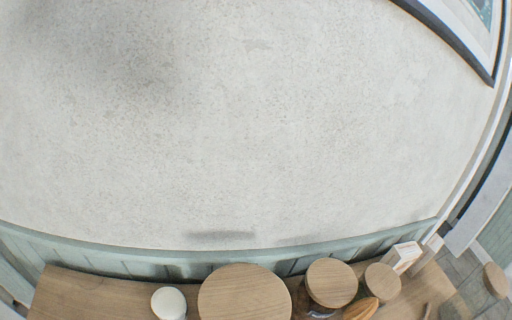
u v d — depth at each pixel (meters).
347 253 0.446
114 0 0.128
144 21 0.149
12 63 0.109
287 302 0.215
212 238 0.322
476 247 1.502
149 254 0.301
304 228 0.356
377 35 0.197
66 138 0.184
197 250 0.333
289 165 0.273
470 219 1.401
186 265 0.341
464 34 0.195
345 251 0.436
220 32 0.173
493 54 0.223
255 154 0.253
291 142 0.254
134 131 0.204
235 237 0.331
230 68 0.194
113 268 0.318
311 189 0.306
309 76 0.213
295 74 0.210
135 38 0.155
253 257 0.346
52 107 0.160
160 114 0.202
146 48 0.164
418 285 0.387
